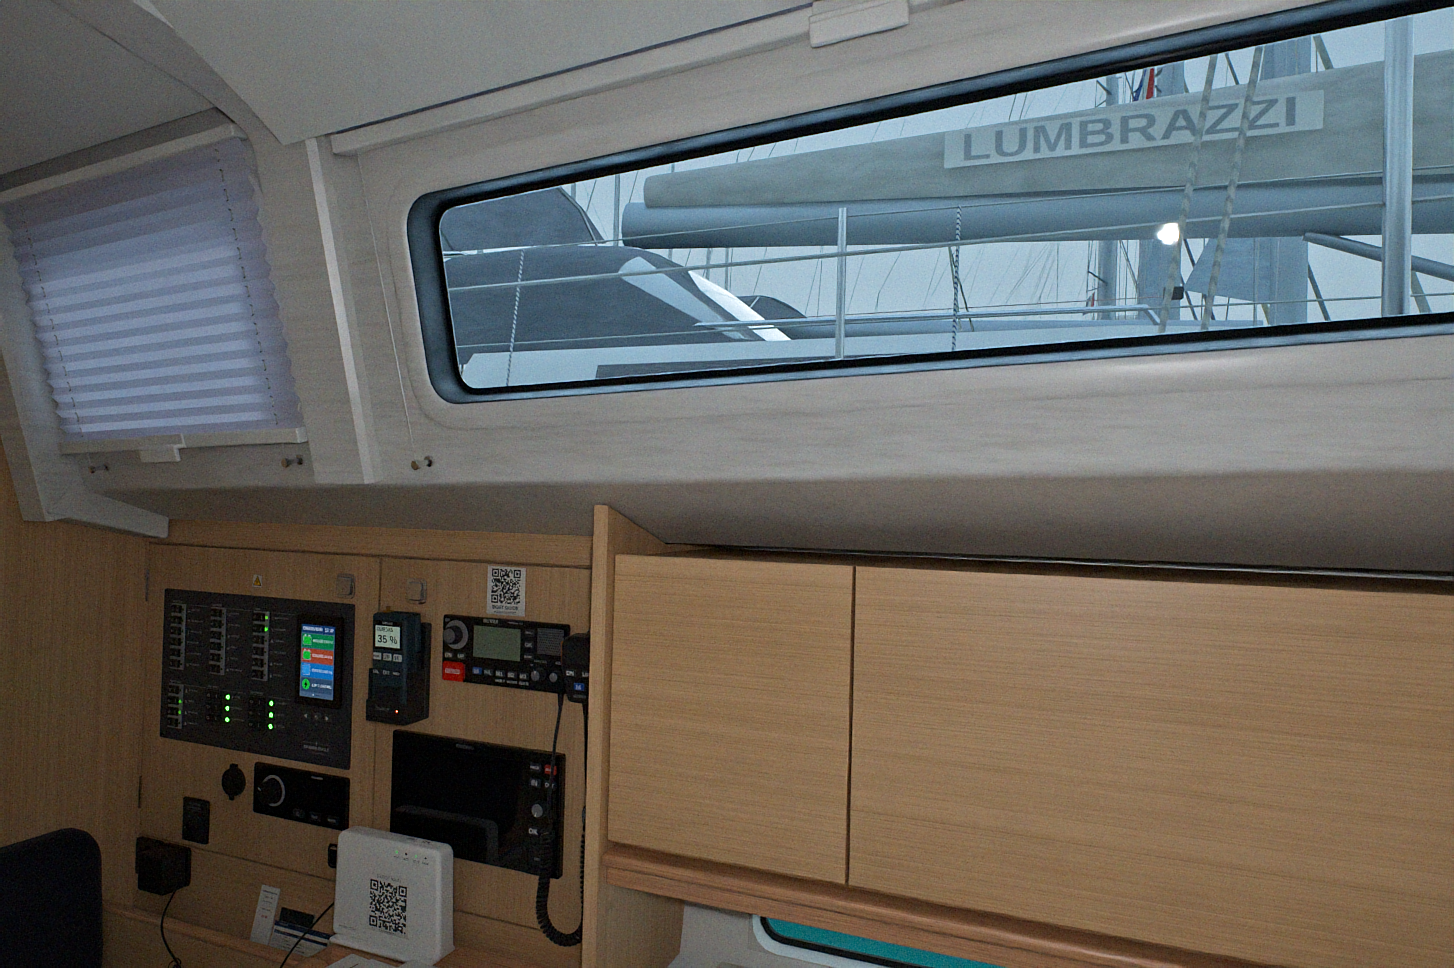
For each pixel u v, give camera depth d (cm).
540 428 86.9
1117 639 75.2
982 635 79.4
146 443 110.0
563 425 85.6
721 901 88.5
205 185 96.1
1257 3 54.4
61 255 110.5
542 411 85.4
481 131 81.7
